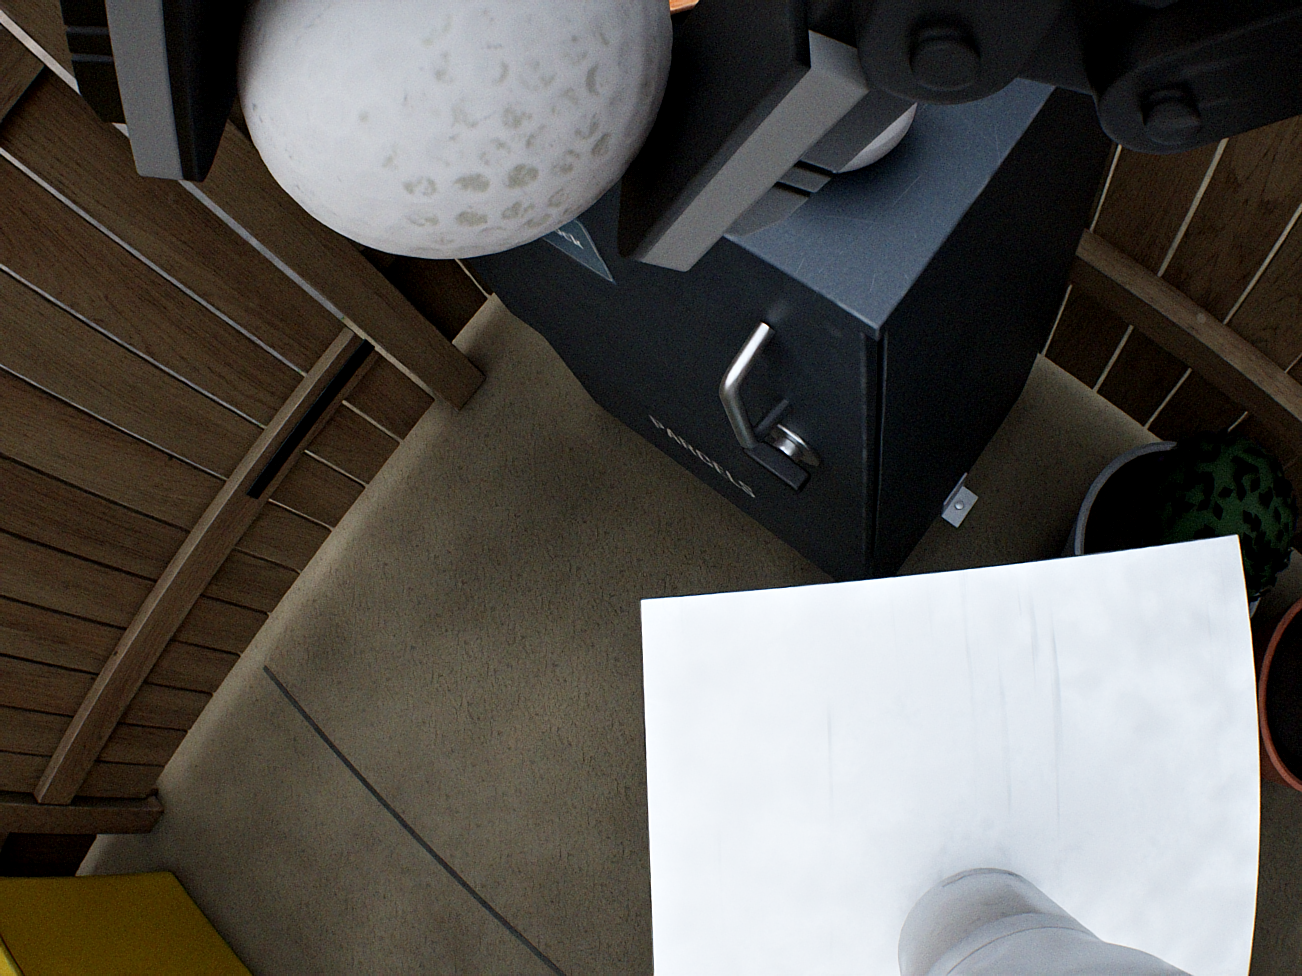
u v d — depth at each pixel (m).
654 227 0.081
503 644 1.434
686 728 0.499
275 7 0.061
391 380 1.407
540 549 1.464
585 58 0.065
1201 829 0.405
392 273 1.344
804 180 0.078
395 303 1.273
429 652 1.462
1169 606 0.447
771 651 0.500
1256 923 0.992
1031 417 1.324
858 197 0.399
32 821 1.178
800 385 0.547
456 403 1.551
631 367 0.892
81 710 1.192
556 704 1.385
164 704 1.380
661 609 0.523
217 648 1.441
